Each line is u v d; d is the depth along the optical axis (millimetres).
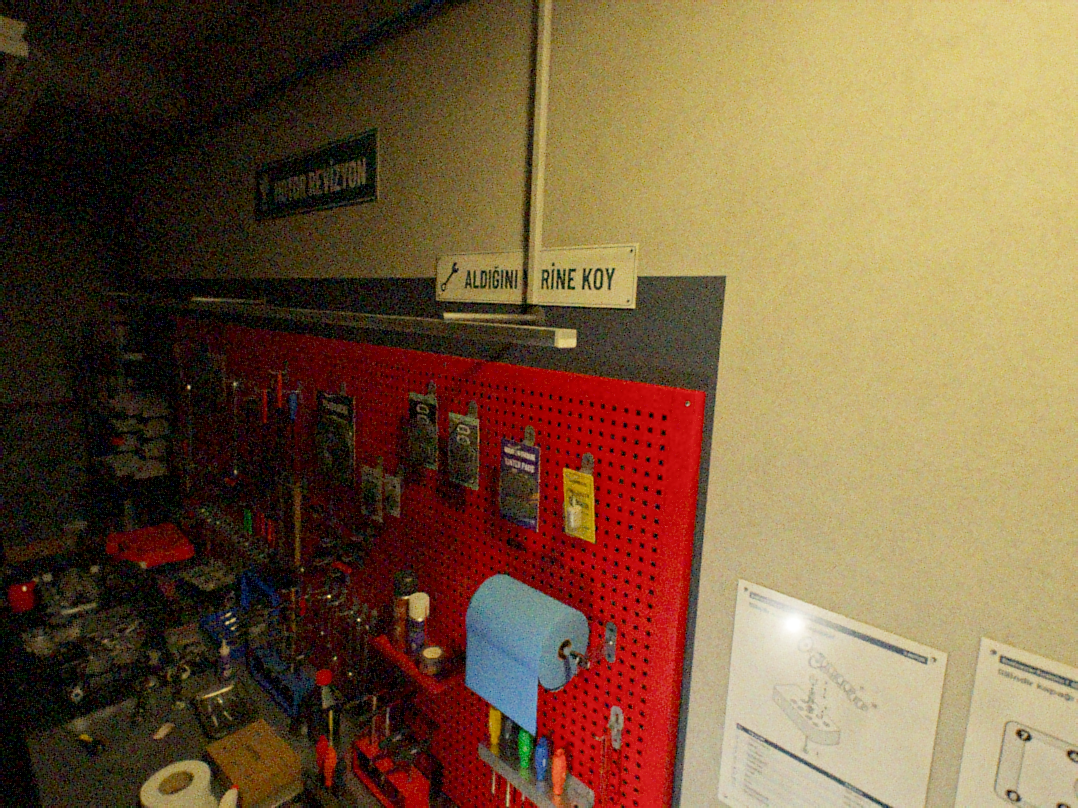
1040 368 709
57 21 2376
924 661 814
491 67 1328
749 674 996
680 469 1024
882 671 852
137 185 3460
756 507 969
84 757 1674
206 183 2654
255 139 2249
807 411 902
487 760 1365
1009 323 727
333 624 2004
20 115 1960
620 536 1125
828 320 872
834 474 881
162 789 1542
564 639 1126
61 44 2416
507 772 1318
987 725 769
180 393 3041
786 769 962
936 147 765
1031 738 738
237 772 1571
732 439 990
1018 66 704
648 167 1065
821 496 897
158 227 3224
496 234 1356
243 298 2447
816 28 855
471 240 1418
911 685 827
